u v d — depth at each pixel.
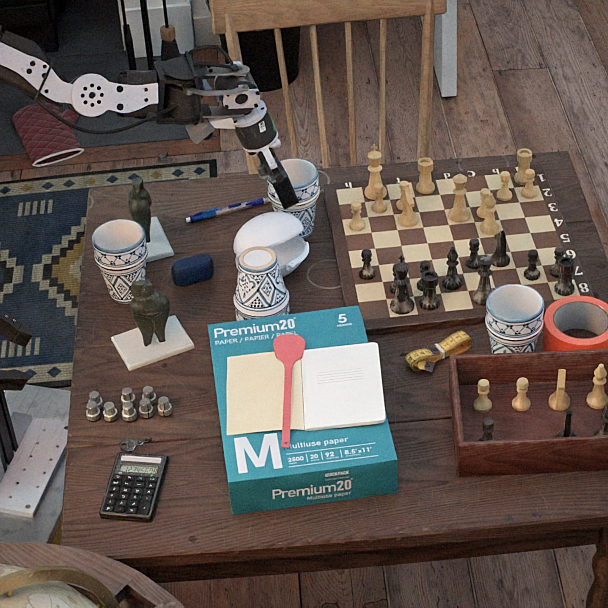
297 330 1.997
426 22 2.634
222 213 2.315
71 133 3.855
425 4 2.616
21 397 2.403
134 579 1.666
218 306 2.140
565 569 2.654
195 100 2.048
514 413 1.925
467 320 2.071
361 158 3.712
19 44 1.960
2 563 1.691
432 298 2.079
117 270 2.096
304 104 3.924
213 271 2.185
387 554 1.887
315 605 2.627
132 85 2.002
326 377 1.913
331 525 1.803
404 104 3.899
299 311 2.121
